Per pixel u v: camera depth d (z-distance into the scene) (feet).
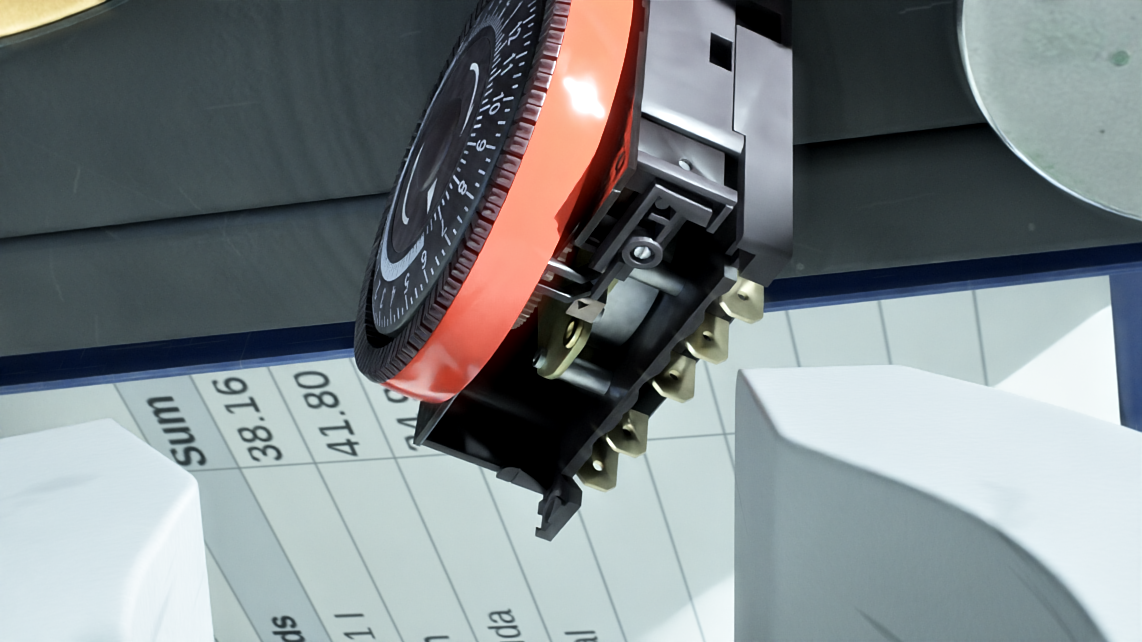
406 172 0.981
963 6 0.934
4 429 1.784
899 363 1.591
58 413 1.760
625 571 1.823
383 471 1.762
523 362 1.020
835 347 1.588
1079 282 1.506
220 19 1.044
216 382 1.704
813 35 1.006
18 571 0.317
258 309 1.197
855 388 0.426
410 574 1.864
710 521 1.759
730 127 0.849
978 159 1.049
